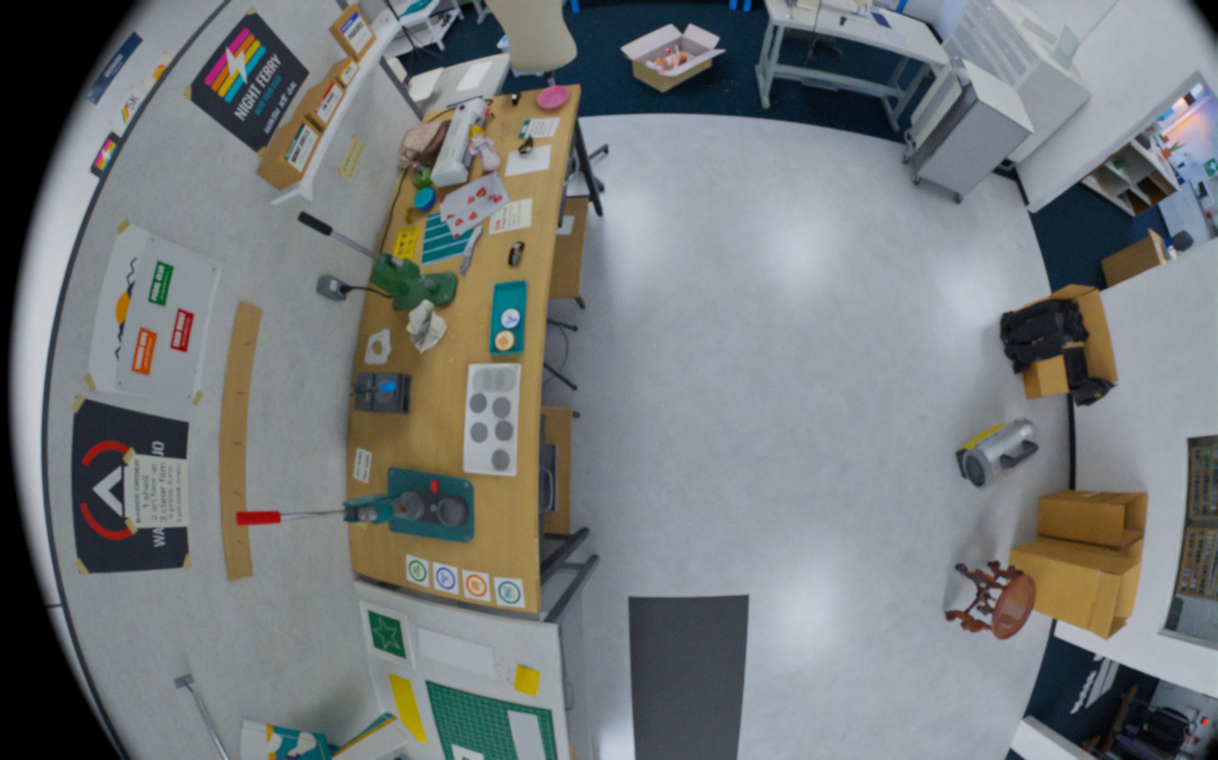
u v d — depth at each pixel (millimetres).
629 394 1921
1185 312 780
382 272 865
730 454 1872
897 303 1973
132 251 219
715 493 1846
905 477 1834
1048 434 1837
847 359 1930
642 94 2217
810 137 2148
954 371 1911
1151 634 696
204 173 360
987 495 1799
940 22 2259
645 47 2092
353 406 1020
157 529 287
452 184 1118
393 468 973
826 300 1978
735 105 2192
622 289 2000
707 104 2194
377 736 639
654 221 2056
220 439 506
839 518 1814
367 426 1010
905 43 1429
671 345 1953
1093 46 782
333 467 934
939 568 1749
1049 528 1627
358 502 752
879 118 2190
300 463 792
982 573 1507
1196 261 631
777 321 1964
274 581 614
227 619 417
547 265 1070
